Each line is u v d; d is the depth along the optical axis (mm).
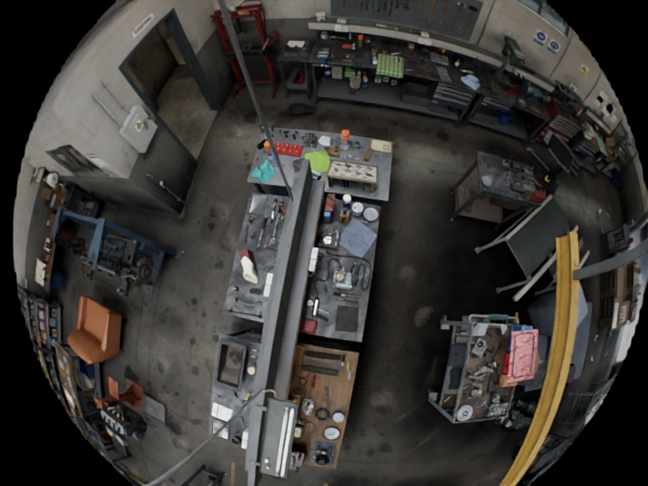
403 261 3189
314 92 3605
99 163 1923
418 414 2683
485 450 2432
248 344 2195
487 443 2467
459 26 2469
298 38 3248
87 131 1500
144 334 2970
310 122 3744
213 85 3434
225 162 3603
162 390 2764
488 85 2884
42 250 2694
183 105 3972
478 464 2364
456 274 3128
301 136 2683
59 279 2910
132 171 2289
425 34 2681
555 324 1098
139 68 3276
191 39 2504
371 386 2807
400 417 2684
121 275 2402
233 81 3991
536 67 2541
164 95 4095
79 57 1055
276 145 2647
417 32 2700
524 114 3501
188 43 2477
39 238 2583
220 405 2033
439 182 3457
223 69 3553
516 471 788
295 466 1696
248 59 3717
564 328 1031
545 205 2692
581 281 3005
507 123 3554
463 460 2422
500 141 3652
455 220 3312
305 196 1968
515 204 2628
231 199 3447
